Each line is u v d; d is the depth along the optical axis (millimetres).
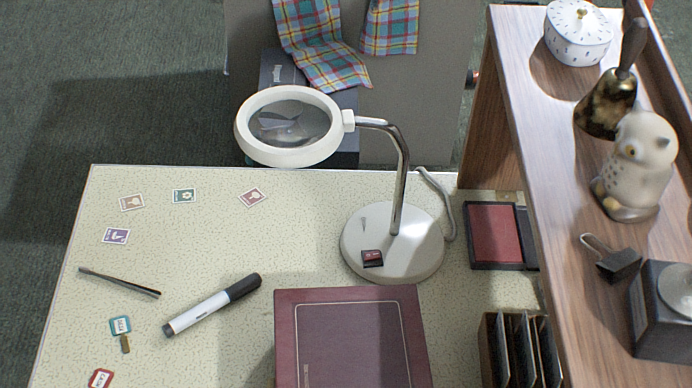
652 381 616
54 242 2025
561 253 699
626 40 743
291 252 1073
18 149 2243
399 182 992
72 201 2121
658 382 616
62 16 2672
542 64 879
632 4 933
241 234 1090
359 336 865
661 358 623
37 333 1844
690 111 788
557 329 650
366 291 906
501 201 1128
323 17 1885
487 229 1095
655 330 602
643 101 843
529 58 885
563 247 704
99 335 974
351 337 864
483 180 1148
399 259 1046
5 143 2257
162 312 1001
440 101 2095
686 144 788
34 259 1987
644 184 690
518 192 1164
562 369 634
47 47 2557
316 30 1898
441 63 2007
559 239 710
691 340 605
